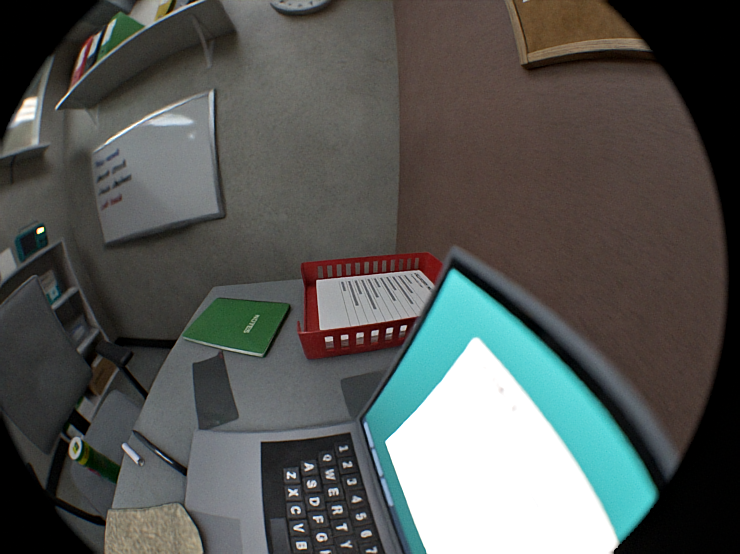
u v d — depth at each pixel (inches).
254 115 26.49
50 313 7.19
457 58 12.33
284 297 19.58
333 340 12.43
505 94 9.59
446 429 4.05
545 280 10.64
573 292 8.34
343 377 11.86
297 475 6.22
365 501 5.28
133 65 10.41
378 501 5.28
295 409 9.85
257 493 5.22
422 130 23.97
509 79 8.44
